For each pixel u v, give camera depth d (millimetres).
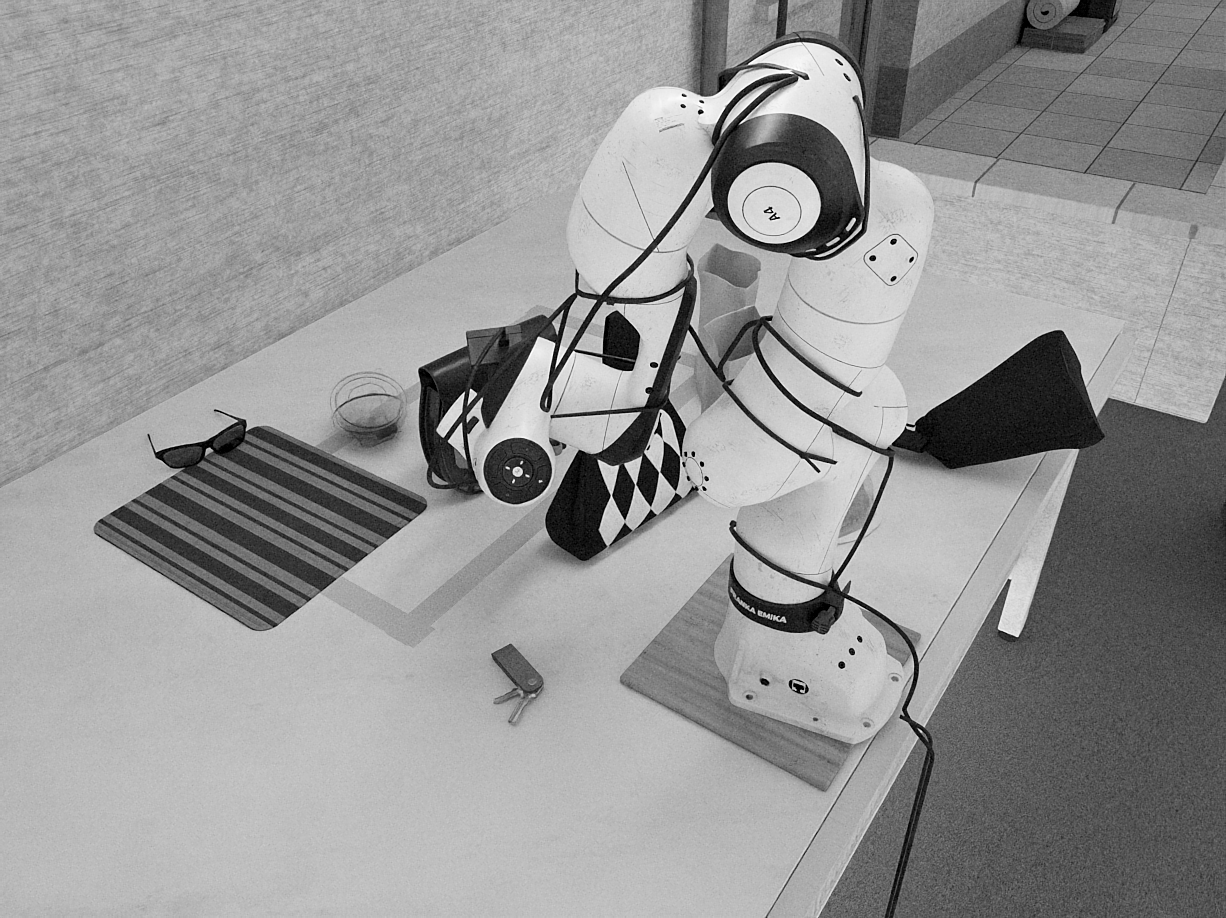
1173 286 2887
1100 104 5429
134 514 1495
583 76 2748
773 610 1102
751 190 726
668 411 1402
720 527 1437
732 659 1164
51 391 1763
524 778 1105
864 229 781
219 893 1007
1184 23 6707
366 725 1170
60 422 1796
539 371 1032
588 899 990
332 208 2159
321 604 1334
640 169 807
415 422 1676
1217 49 6194
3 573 1402
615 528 1374
